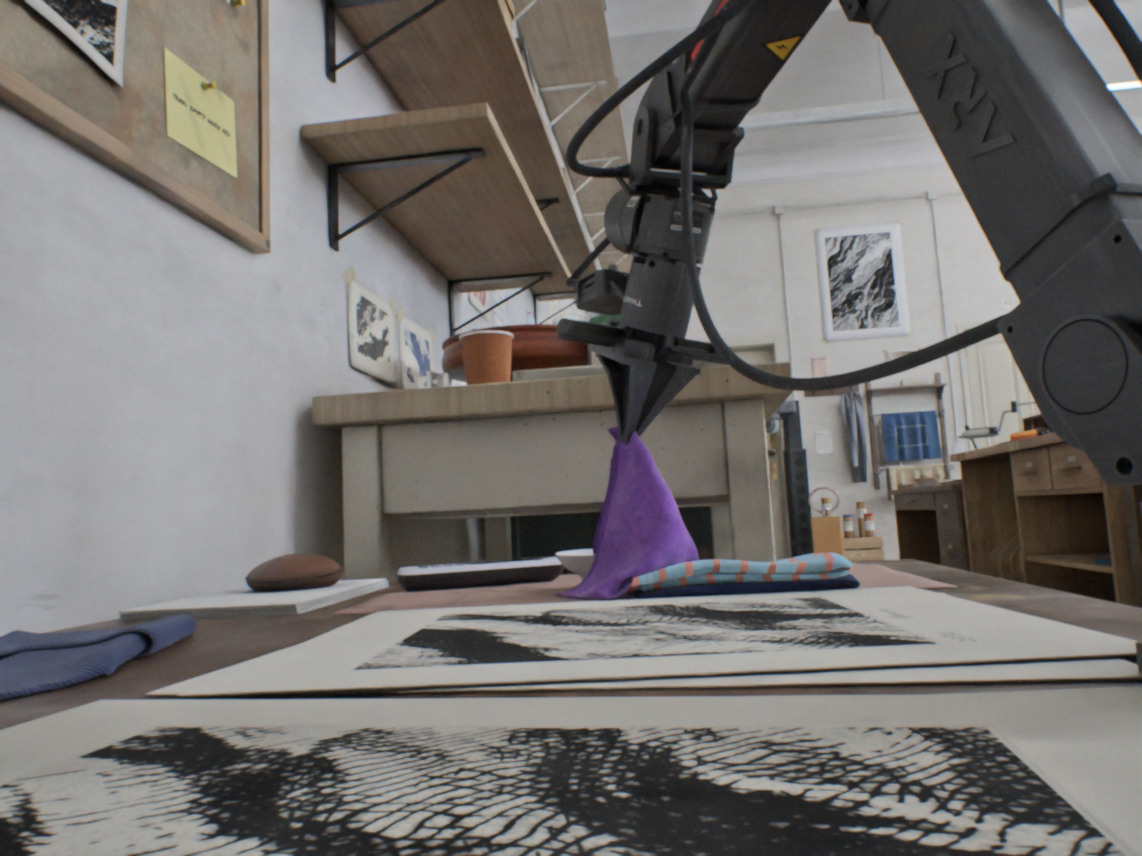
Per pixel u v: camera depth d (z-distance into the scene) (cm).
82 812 18.7
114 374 73.9
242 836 16.7
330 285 122.5
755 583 59.0
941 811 16.1
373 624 52.0
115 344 74.3
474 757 21.5
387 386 143.8
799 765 19.5
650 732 23.1
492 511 111.5
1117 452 26.4
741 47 53.2
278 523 102.0
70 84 68.7
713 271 766.5
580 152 414.3
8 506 61.3
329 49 125.9
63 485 66.9
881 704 24.9
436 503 108.8
